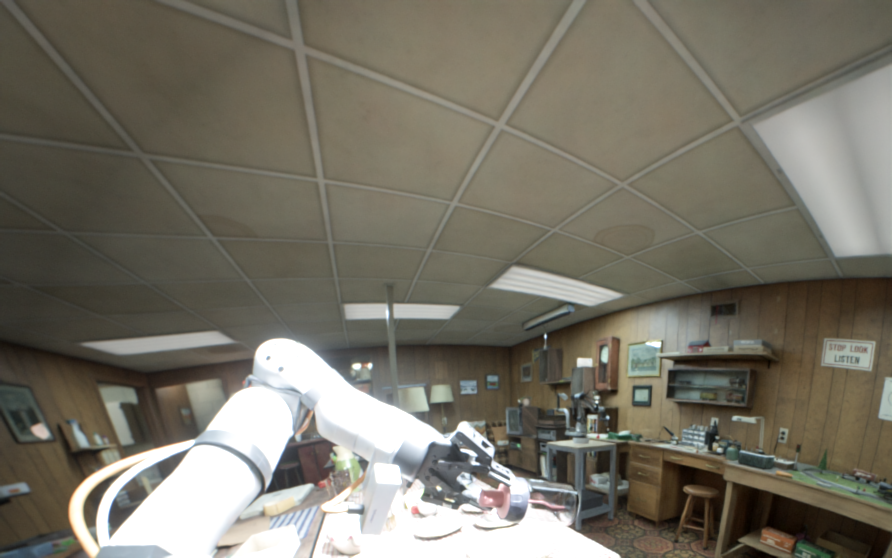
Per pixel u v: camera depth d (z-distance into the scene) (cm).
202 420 280.3
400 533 83.6
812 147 59.5
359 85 37.2
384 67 34.7
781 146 62.6
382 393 398.5
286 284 131.3
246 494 18.0
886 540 184.0
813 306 170.4
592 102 54.5
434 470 38.0
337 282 151.9
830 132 51.9
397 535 82.3
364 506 28.2
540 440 415.5
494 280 204.8
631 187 99.0
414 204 95.6
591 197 107.4
